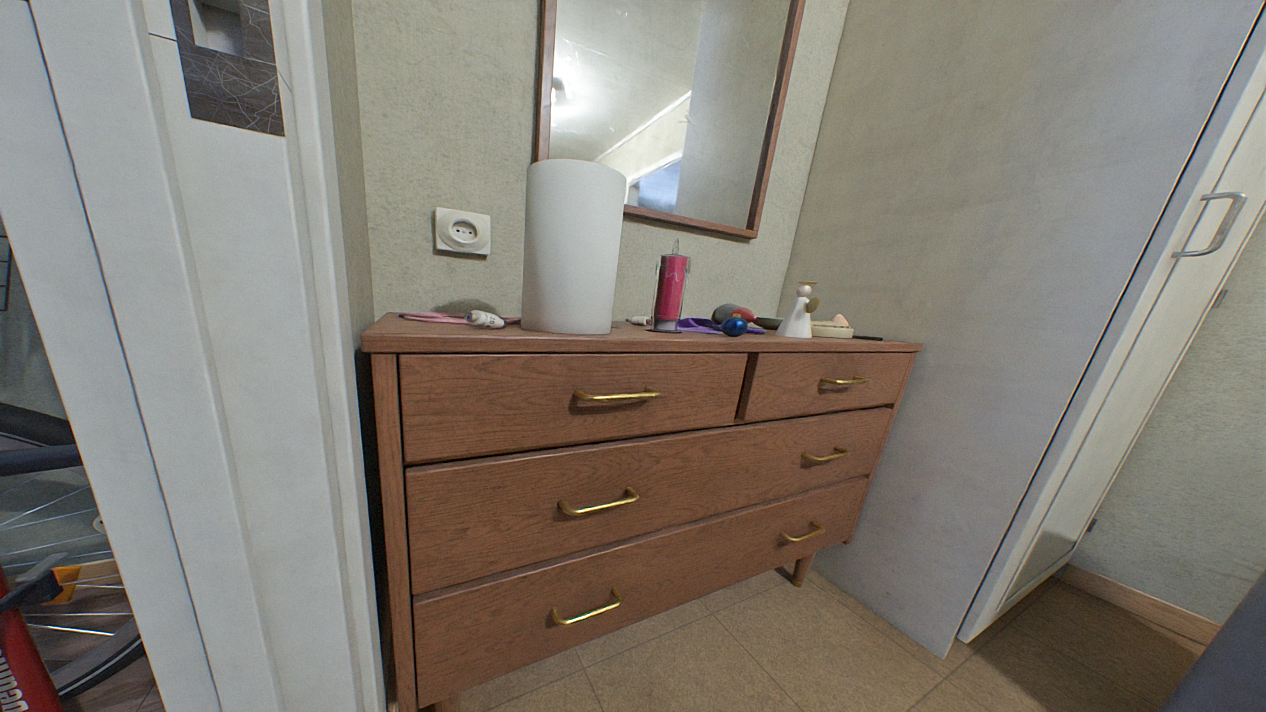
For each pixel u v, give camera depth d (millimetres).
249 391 221
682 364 466
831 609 850
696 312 918
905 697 661
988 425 666
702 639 750
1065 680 713
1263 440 757
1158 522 869
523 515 427
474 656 457
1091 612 893
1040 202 601
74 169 169
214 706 266
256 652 256
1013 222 629
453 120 585
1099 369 557
